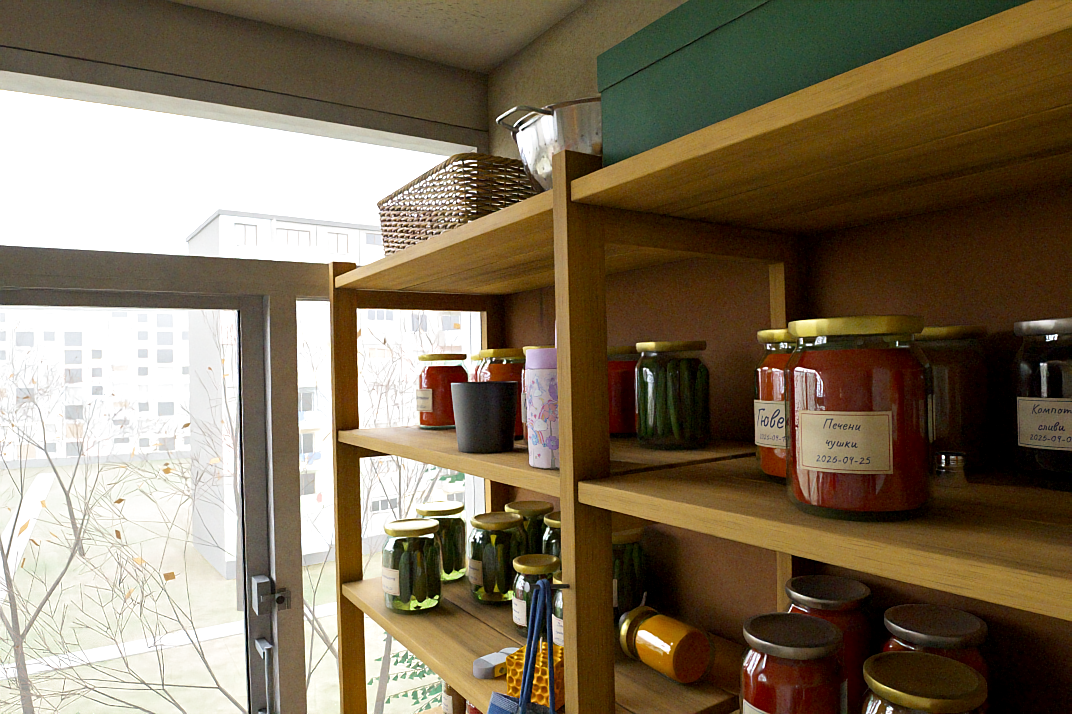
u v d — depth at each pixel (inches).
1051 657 24.05
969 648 24.24
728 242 29.72
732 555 36.76
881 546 15.18
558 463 27.47
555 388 27.47
